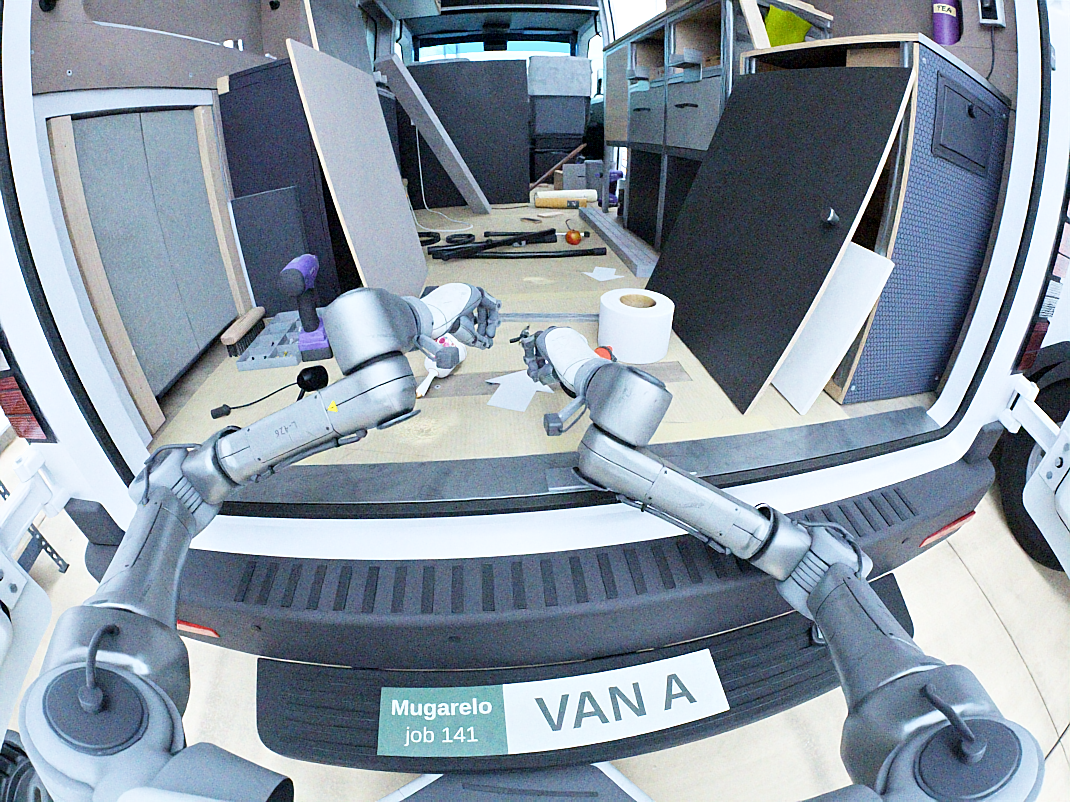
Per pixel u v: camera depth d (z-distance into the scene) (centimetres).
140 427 62.6
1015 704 38.5
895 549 54.4
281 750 41.8
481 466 60.8
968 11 31.4
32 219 29.5
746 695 48.0
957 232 49.2
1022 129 29.8
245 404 73.6
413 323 45.6
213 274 91.5
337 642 50.3
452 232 188.4
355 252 74.1
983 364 50.4
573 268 136.7
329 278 110.8
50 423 38.9
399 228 110.0
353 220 75.3
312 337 86.1
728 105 85.9
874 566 56.3
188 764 10.7
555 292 118.1
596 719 48.3
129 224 59.3
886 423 62.9
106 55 39.4
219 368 88.2
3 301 29.4
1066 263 33.5
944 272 53.7
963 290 55.9
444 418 70.6
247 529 56.4
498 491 56.6
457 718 49.1
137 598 21.2
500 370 83.2
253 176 92.9
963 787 5.5
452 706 50.6
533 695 52.1
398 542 56.7
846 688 21.2
